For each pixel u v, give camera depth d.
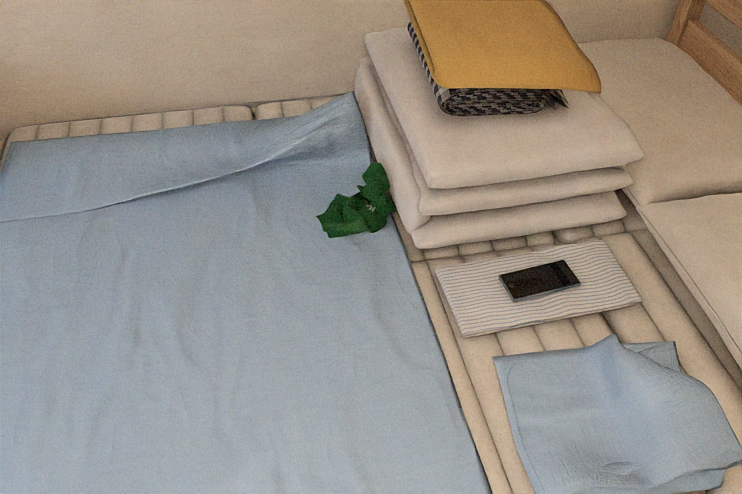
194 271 1.372
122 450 1.090
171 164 1.598
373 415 1.144
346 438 1.112
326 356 1.229
